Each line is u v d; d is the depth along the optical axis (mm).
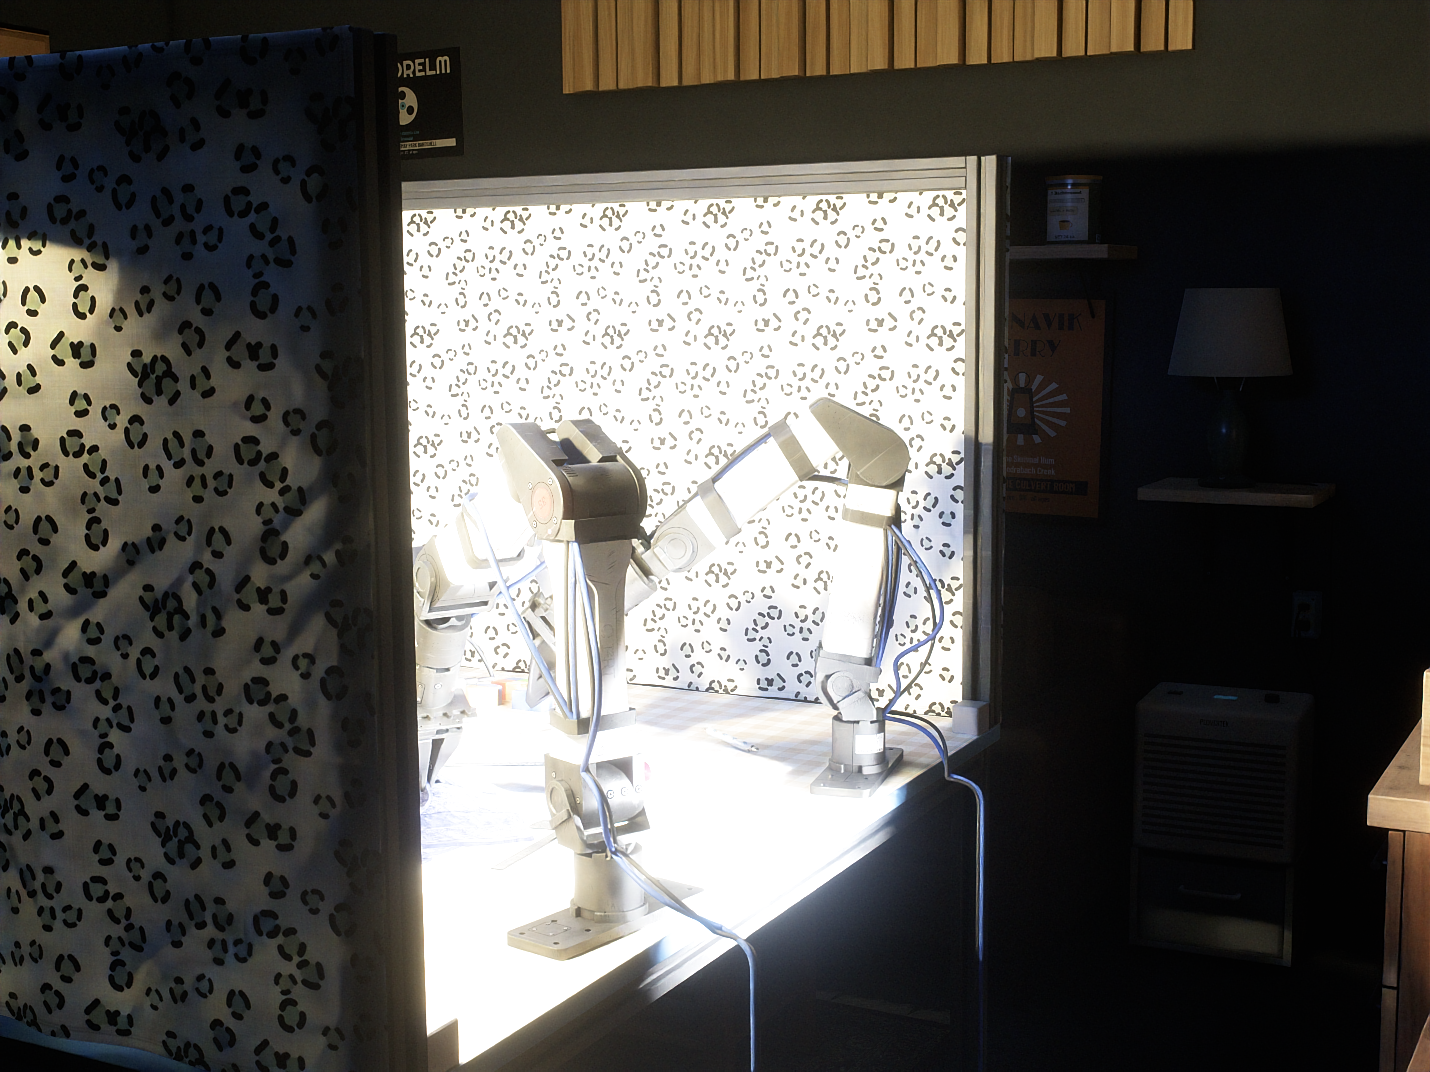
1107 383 4334
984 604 2330
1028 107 4364
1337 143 4042
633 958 1546
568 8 4889
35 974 1390
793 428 2053
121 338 1282
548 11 4968
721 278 2509
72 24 5275
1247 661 4270
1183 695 4067
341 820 1245
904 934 3841
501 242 2662
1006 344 2328
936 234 2349
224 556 1256
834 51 4552
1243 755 3911
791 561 2508
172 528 1277
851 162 2343
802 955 3503
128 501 1297
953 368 2361
